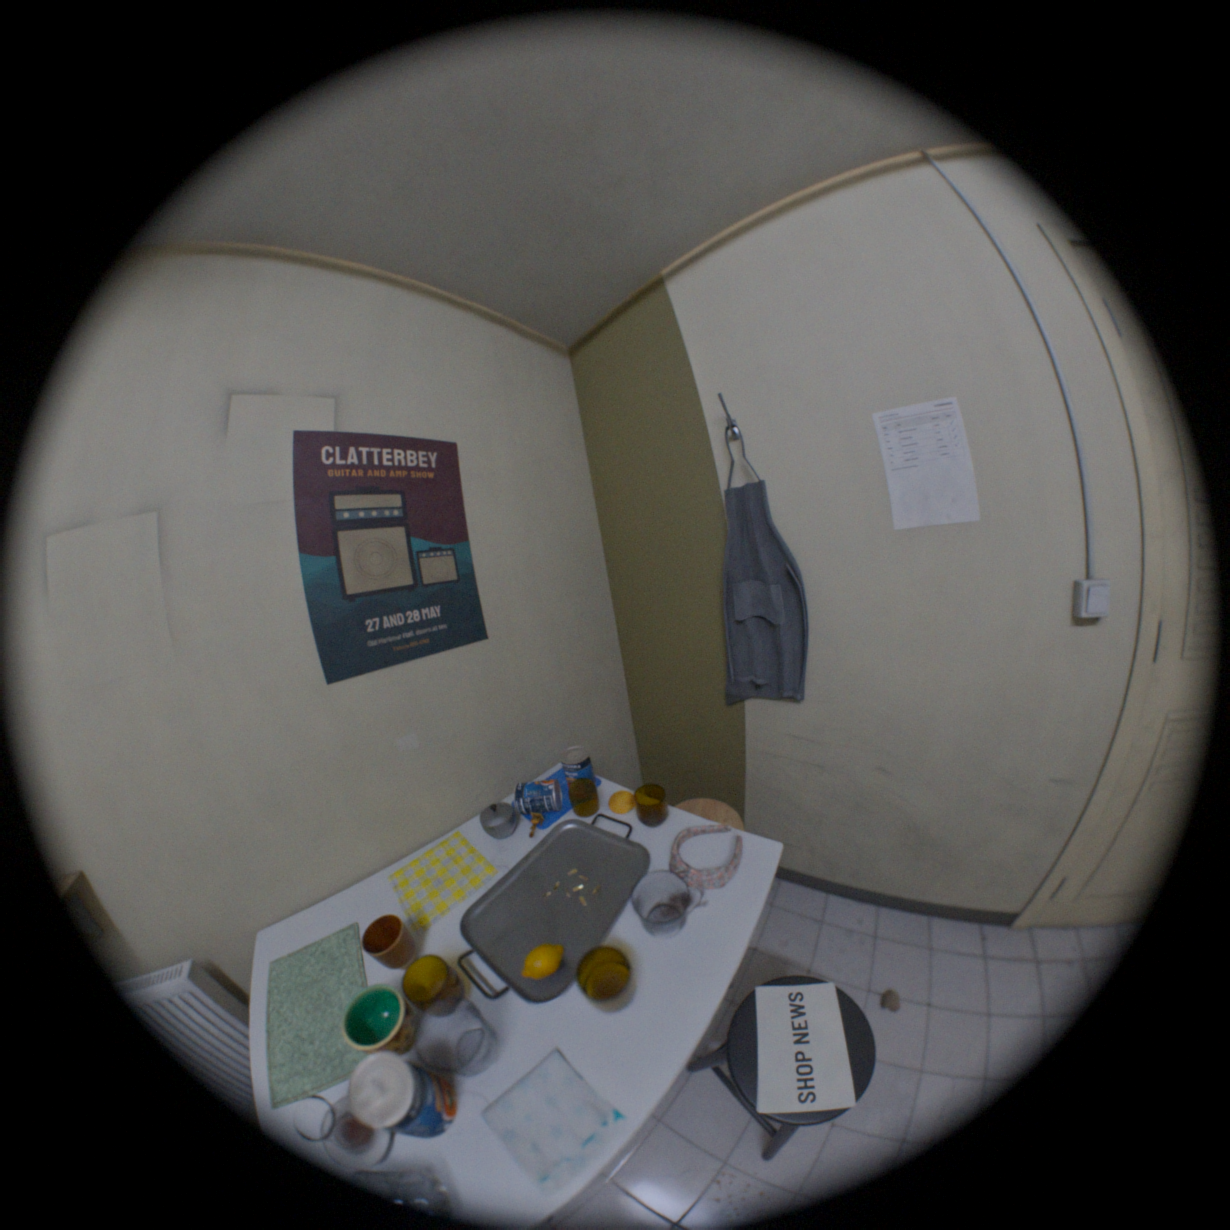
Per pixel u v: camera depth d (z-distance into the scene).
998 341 0.213
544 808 0.659
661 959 0.301
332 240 0.280
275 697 0.391
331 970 0.228
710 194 0.369
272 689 0.388
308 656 0.448
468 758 0.708
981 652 0.413
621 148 0.250
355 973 0.238
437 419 0.647
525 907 0.415
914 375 0.376
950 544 0.431
